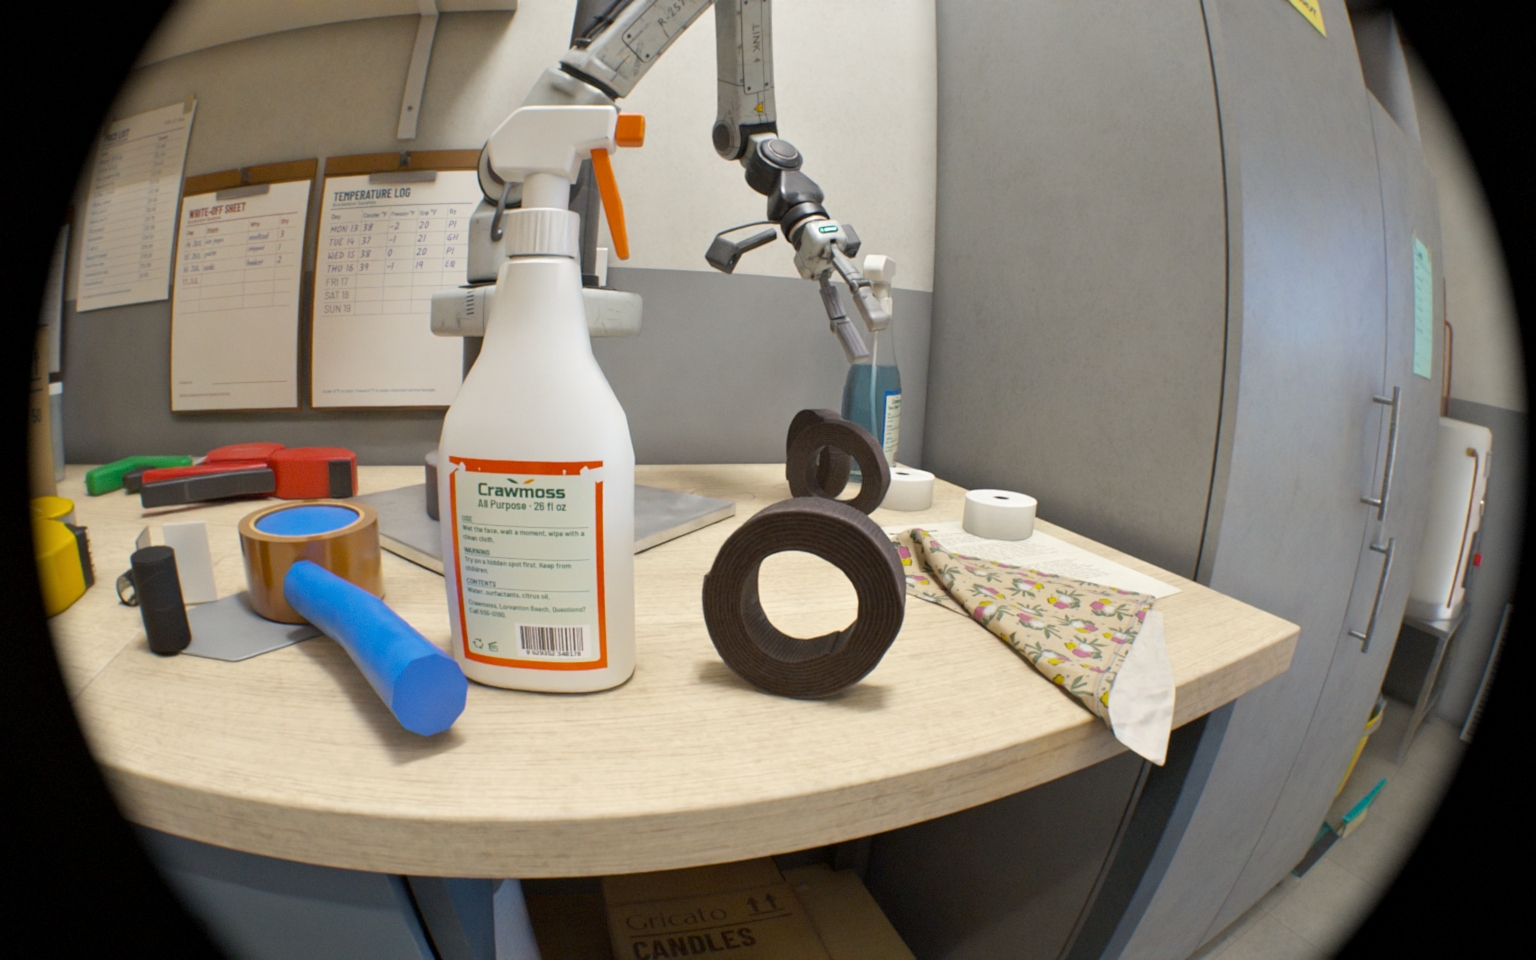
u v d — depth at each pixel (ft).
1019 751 0.895
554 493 0.904
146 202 1.780
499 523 0.898
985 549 1.830
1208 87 1.480
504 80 2.324
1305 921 2.614
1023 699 1.007
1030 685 1.054
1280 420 1.653
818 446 2.003
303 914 0.665
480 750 0.780
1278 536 1.752
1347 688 2.408
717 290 2.777
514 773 0.745
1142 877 1.346
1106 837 1.876
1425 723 4.424
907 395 3.141
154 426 1.995
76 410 1.777
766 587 1.494
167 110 1.719
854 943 2.709
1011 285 2.526
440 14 2.156
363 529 1.115
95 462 1.862
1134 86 1.771
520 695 0.941
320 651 0.942
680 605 1.361
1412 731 3.865
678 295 2.729
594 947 2.541
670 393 2.787
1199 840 2.026
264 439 2.226
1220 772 1.934
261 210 2.018
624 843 0.712
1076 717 0.938
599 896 2.923
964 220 2.807
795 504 1.006
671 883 2.475
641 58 1.646
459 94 2.272
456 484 0.893
